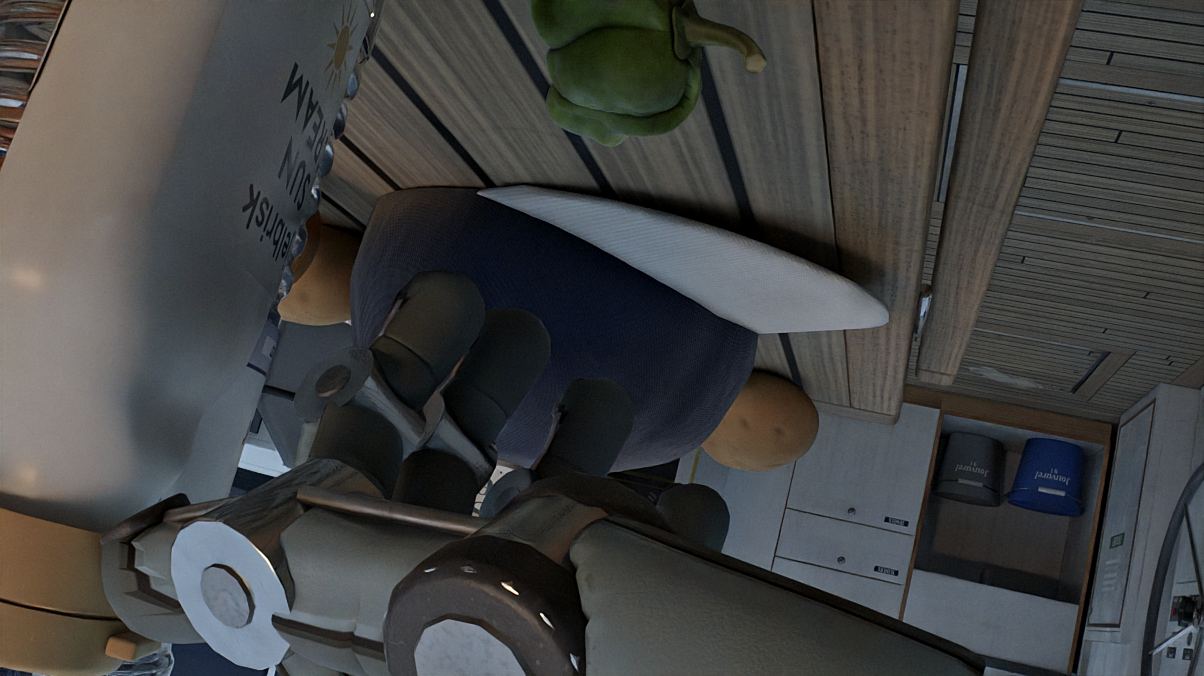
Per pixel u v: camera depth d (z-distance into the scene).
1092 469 3.954
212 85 0.144
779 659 0.088
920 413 3.955
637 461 0.470
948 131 1.933
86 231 0.135
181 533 0.117
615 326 0.417
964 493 4.086
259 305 0.174
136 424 0.149
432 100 0.357
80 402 0.143
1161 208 2.006
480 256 0.423
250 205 0.156
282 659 0.115
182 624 0.124
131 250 0.137
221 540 0.114
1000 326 3.006
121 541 0.129
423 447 0.190
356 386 0.171
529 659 0.094
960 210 0.415
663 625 0.092
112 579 0.129
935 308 0.547
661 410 0.438
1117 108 1.694
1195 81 1.556
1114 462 3.585
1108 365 3.110
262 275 0.169
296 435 3.697
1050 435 3.849
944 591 3.770
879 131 0.297
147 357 0.145
